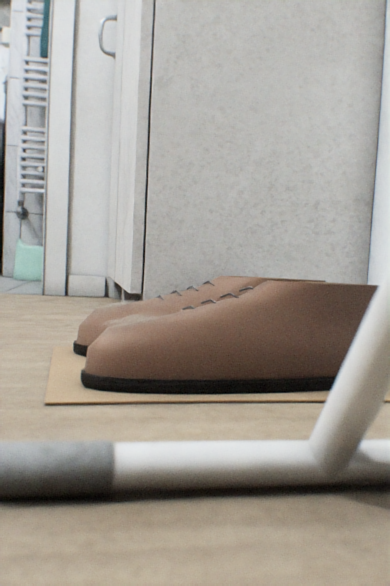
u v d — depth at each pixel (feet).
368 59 2.406
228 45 2.281
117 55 4.287
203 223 2.314
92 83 4.915
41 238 8.451
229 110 2.302
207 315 1.472
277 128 2.348
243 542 0.692
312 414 1.319
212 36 2.266
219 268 2.342
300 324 1.523
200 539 0.694
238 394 1.439
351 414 0.764
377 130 2.438
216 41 2.270
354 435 0.788
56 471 0.764
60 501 0.781
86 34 4.875
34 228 8.420
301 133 2.370
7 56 10.728
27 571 0.601
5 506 0.756
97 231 5.014
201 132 2.285
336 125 2.399
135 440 1.060
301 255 2.411
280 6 2.312
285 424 1.222
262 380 1.460
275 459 0.836
